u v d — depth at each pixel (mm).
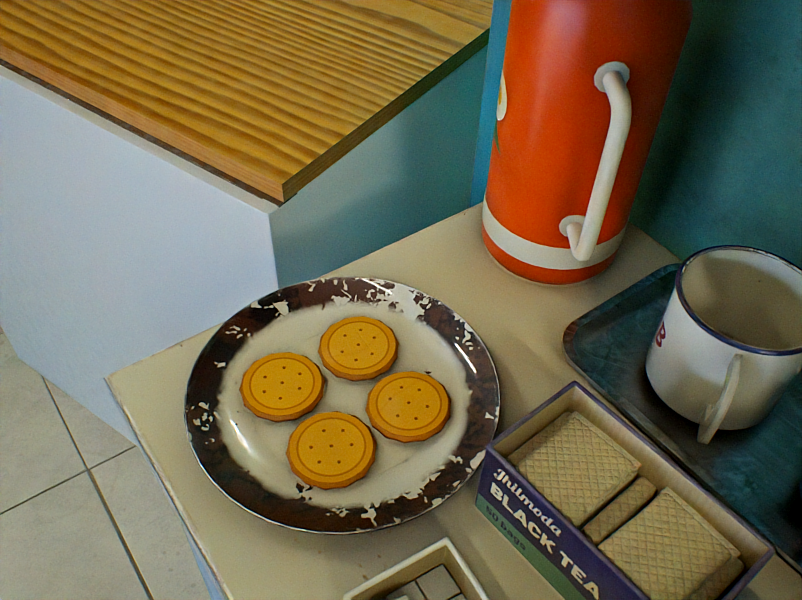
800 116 453
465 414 458
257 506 408
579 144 456
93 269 966
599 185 431
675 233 573
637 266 565
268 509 407
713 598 355
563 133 454
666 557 359
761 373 416
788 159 471
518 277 553
